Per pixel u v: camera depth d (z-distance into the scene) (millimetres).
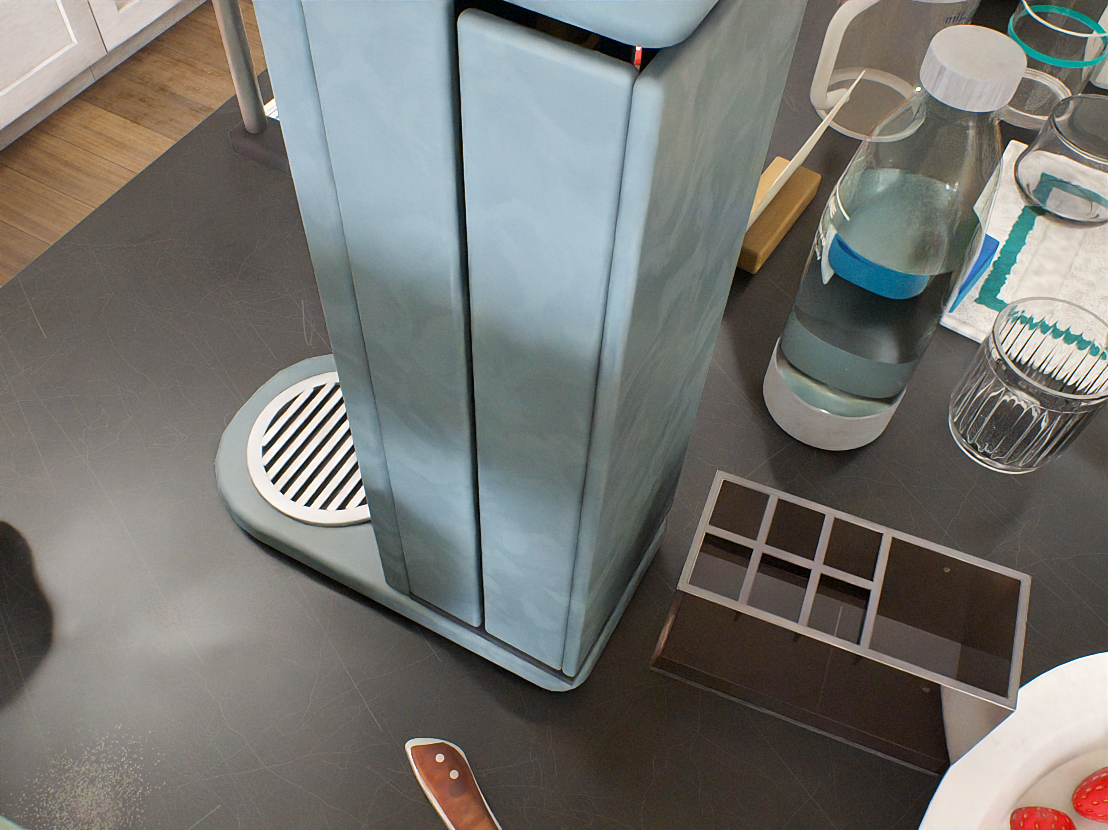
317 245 329
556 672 515
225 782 508
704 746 529
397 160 277
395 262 314
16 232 1989
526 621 483
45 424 631
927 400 672
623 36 214
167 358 666
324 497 575
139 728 522
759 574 565
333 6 246
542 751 524
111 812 497
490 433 364
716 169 300
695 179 280
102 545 583
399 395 378
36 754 512
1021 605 469
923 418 663
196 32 2403
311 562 564
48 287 699
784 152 817
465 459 390
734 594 557
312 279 713
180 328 682
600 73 221
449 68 245
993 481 636
